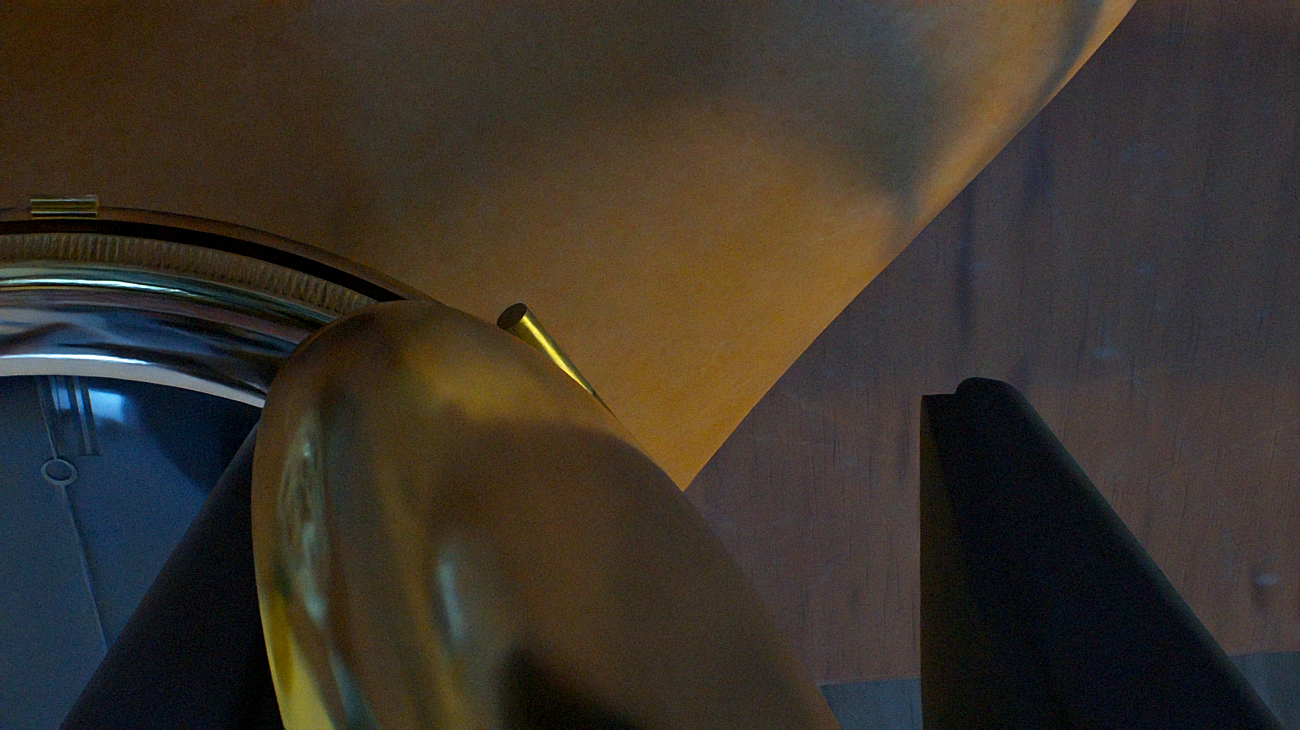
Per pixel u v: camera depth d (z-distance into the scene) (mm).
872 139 146
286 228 145
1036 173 206
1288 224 213
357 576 77
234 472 91
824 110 145
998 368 227
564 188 144
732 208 146
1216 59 197
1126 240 213
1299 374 229
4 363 102
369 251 145
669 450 156
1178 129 203
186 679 80
